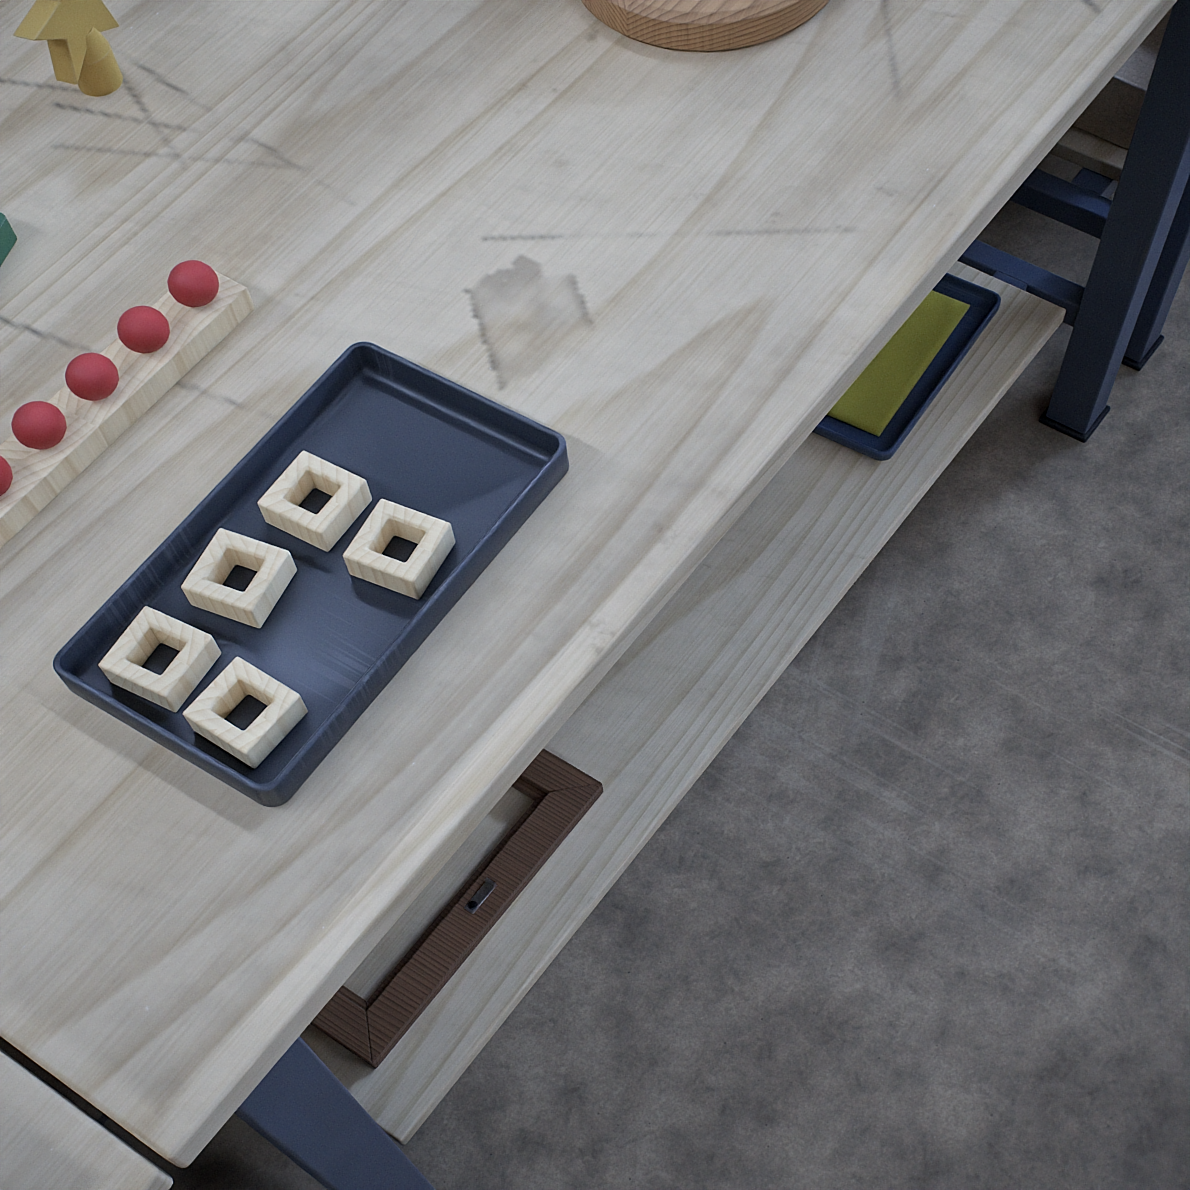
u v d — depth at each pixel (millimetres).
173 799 684
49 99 878
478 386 775
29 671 716
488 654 708
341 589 723
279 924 656
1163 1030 1364
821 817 1467
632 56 870
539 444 747
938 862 1442
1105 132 1567
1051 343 1696
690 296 793
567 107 855
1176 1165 1314
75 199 843
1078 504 1605
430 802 677
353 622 715
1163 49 1226
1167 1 882
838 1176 1323
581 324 789
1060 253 1751
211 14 902
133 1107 625
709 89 856
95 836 678
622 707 1322
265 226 828
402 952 1236
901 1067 1361
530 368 778
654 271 801
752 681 1326
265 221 830
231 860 670
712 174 829
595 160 837
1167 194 1332
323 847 670
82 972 651
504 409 741
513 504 717
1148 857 1434
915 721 1506
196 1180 1348
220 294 788
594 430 759
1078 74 848
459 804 676
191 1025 639
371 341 791
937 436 1427
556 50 875
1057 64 852
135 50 892
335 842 671
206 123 864
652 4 854
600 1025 1390
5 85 885
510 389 773
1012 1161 1322
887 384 1447
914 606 1562
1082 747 1486
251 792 666
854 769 1487
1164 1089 1342
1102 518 1596
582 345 783
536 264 807
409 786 681
